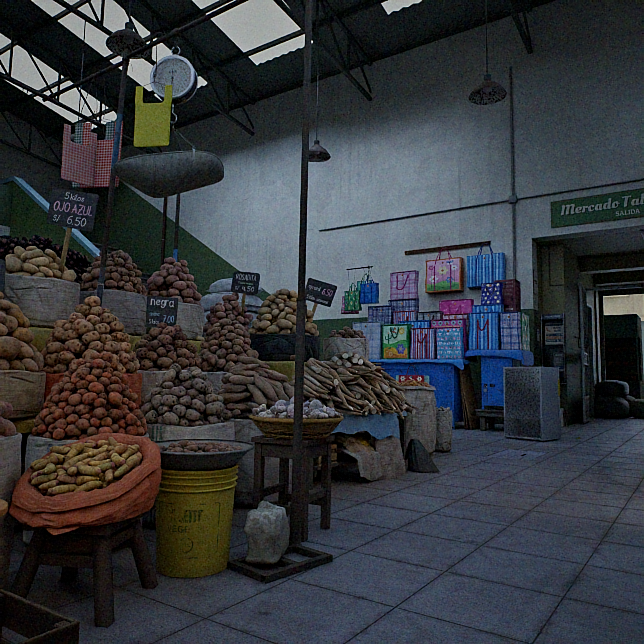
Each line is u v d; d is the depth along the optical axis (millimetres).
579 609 1722
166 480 1966
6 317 2379
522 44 9381
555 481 3920
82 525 1565
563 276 9231
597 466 4650
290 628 1558
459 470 4322
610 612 1703
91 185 3428
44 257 3268
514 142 9297
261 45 11097
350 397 3715
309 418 2408
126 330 3675
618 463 4843
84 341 2766
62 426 2172
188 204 13661
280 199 12029
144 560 1819
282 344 4370
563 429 8181
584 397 9197
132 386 2868
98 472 1642
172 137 14246
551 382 6664
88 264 4228
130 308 3687
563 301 9194
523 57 9350
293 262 11664
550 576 2009
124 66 3345
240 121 12935
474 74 9811
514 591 1860
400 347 8389
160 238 14126
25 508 1578
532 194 9050
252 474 2942
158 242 14155
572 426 8758
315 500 2623
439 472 4213
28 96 13733
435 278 9667
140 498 1664
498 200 9354
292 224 11777
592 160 8590
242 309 4873
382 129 10761
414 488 3581
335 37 9961
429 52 10351
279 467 2715
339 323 10883
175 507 1946
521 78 9334
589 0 8842
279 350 4371
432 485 3693
